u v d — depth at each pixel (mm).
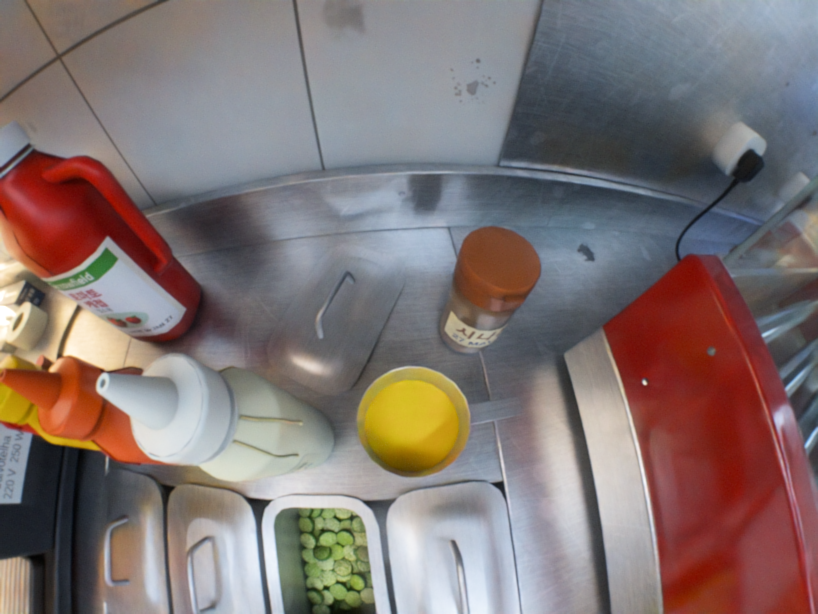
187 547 149
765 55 102
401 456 203
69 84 100
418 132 259
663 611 83
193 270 316
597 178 315
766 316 112
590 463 220
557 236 372
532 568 170
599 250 366
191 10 106
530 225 374
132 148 187
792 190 249
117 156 186
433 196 315
